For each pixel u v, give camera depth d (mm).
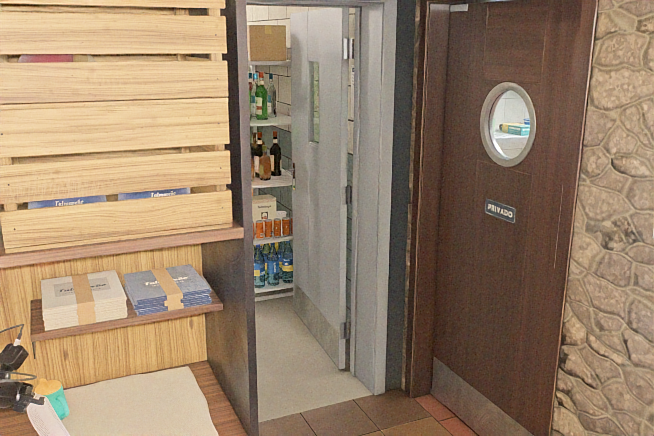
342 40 3209
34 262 1264
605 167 2074
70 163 1257
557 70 2361
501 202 2735
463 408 3169
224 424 1641
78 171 1267
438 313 3290
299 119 3982
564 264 2270
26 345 1736
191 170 1362
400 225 3259
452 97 2979
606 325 2140
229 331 1660
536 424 2680
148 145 1311
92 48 1223
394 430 3137
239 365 1600
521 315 2694
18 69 1181
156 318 1629
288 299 4711
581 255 2209
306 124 3859
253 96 4457
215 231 1406
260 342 4041
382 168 3117
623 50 1963
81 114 1243
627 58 1953
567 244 2247
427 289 3275
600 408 2204
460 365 3155
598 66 2057
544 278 2542
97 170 1281
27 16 1166
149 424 1637
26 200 1240
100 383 1827
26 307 1712
